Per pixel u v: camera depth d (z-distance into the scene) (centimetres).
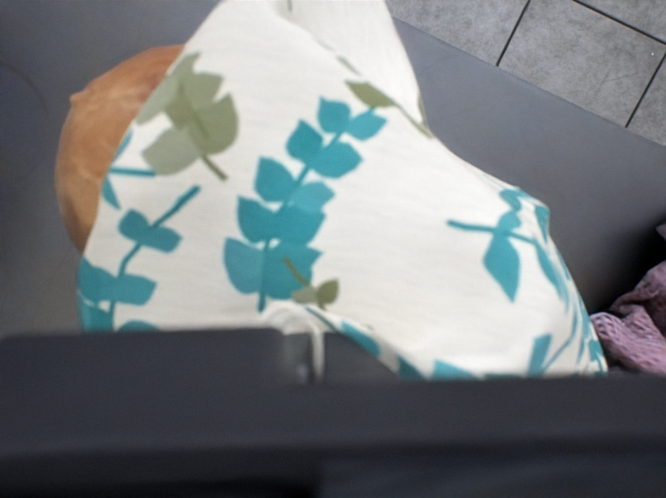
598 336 17.8
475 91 18.2
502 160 18.5
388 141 9.5
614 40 102.2
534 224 11.9
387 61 11.1
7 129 18.5
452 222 9.5
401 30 18.0
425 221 9.4
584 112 18.3
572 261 18.9
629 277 19.0
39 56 18.2
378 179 9.5
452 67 18.1
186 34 18.0
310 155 9.3
